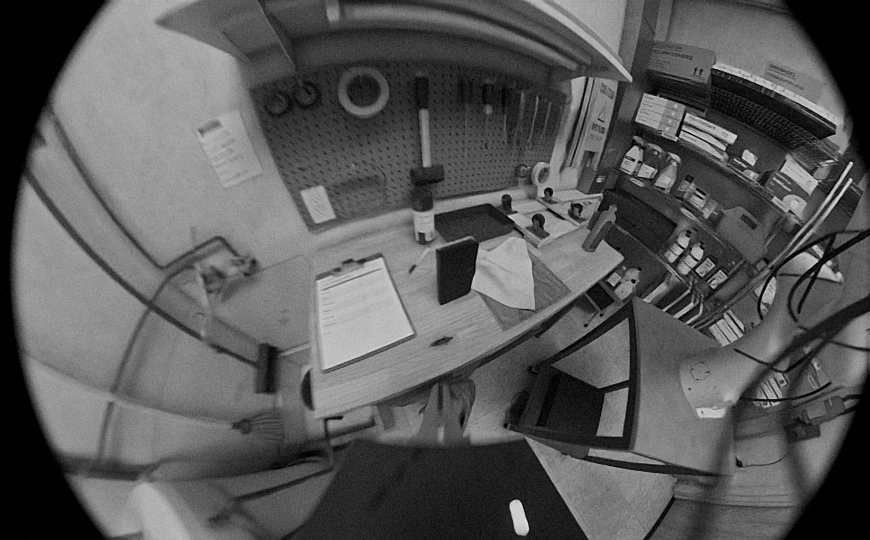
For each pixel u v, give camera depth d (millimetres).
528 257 538
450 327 392
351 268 498
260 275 513
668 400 190
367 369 321
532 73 414
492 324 396
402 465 58
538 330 1095
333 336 362
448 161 553
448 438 88
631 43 275
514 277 471
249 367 580
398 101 365
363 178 477
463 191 665
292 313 707
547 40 205
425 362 337
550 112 532
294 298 661
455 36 283
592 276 495
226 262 410
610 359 1026
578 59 247
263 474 221
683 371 212
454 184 627
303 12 97
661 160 771
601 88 439
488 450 68
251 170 312
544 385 796
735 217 333
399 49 276
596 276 495
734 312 449
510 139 573
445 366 332
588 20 248
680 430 138
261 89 196
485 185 686
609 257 562
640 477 415
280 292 605
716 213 485
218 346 293
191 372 276
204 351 367
